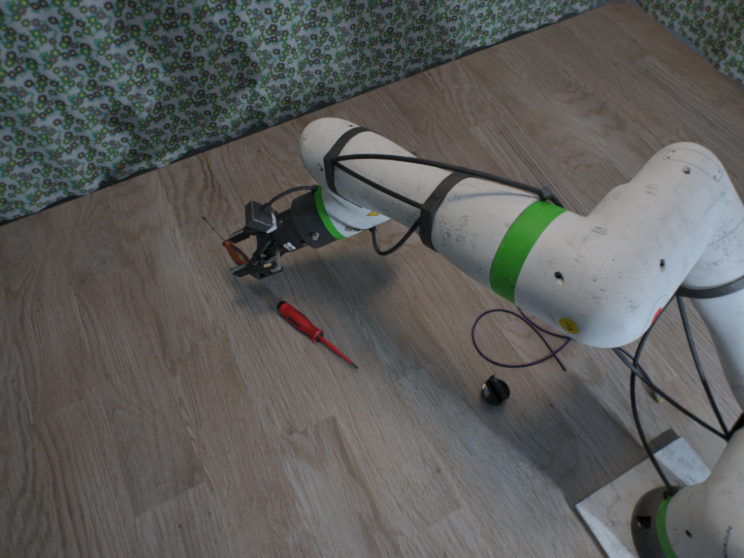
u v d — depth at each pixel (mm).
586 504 851
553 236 540
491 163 1226
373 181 685
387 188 675
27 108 963
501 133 1274
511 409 938
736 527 621
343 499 862
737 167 1224
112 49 957
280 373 969
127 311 1030
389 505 858
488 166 1221
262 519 846
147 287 1057
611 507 849
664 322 1025
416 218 652
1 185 1061
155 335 1005
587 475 883
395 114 1304
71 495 863
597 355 990
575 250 525
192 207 1157
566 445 907
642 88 1356
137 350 990
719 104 1328
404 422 925
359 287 1060
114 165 1158
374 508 856
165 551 823
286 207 1159
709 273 617
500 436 914
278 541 831
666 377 969
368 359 983
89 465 886
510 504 860
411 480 877
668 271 521
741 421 774
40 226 1130
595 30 1473
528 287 553
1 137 994
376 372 971
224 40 1065
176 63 1048
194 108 1152
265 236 957
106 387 954
